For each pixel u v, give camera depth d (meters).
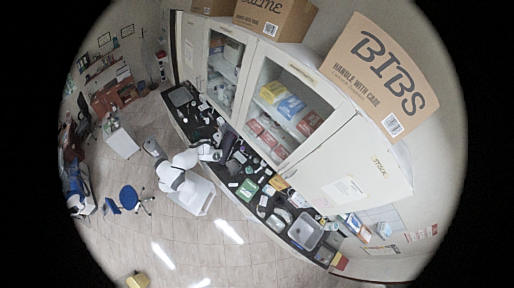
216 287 1.117
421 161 0.382
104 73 1.197
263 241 1.778
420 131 0.350
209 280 1.165
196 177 1.258
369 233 0.892
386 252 0.812
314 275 1.538
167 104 1.543
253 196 1.313
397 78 0.227
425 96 0.173
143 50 1.630
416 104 0.212
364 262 1.175
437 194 0.276
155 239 1.236
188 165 0.695
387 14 0.200
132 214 1.258
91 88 1.018
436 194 0.284
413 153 0.420
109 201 0.751
